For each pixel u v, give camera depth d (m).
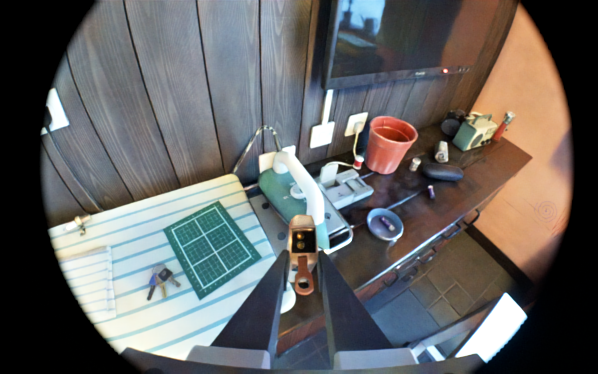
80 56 0.340
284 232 0.505
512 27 0.999
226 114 0.573
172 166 0.586
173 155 0.565
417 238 0.650
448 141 1.060
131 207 0.496
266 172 0.546
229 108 0.567
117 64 0.386
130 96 0.433
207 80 0.502
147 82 0.435
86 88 0.378
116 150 0.481
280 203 0.505
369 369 0.058
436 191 0.802
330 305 0.108
